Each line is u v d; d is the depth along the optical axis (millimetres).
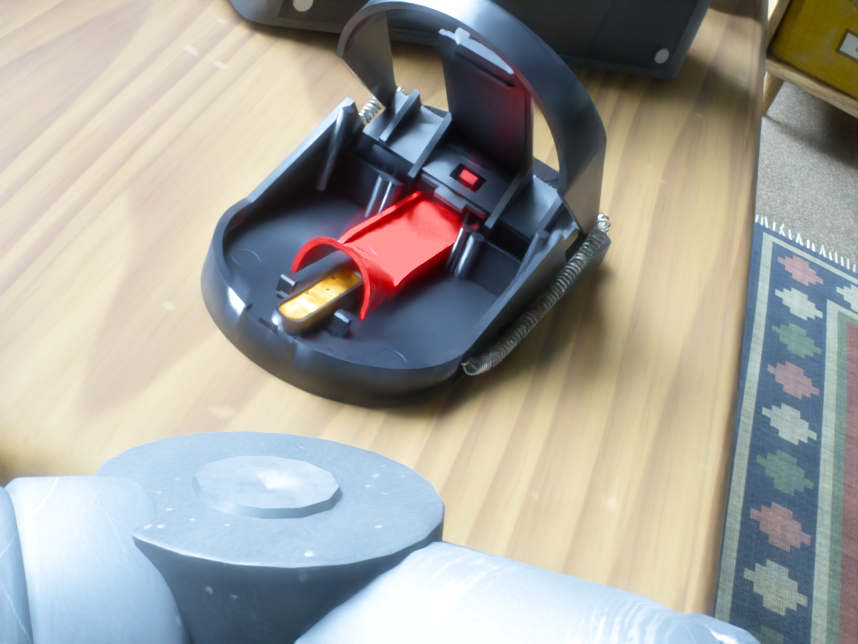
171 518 74
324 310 276
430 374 273
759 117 478
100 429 240
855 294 2211
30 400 239
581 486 275
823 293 2169
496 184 318
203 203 308
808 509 1683
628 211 377
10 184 288
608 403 301
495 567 73
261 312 274
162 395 253
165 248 289
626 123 424
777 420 1820
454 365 279
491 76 287
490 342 297
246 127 341
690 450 298
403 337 284
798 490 1707
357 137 324
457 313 297
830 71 2602
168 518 73
